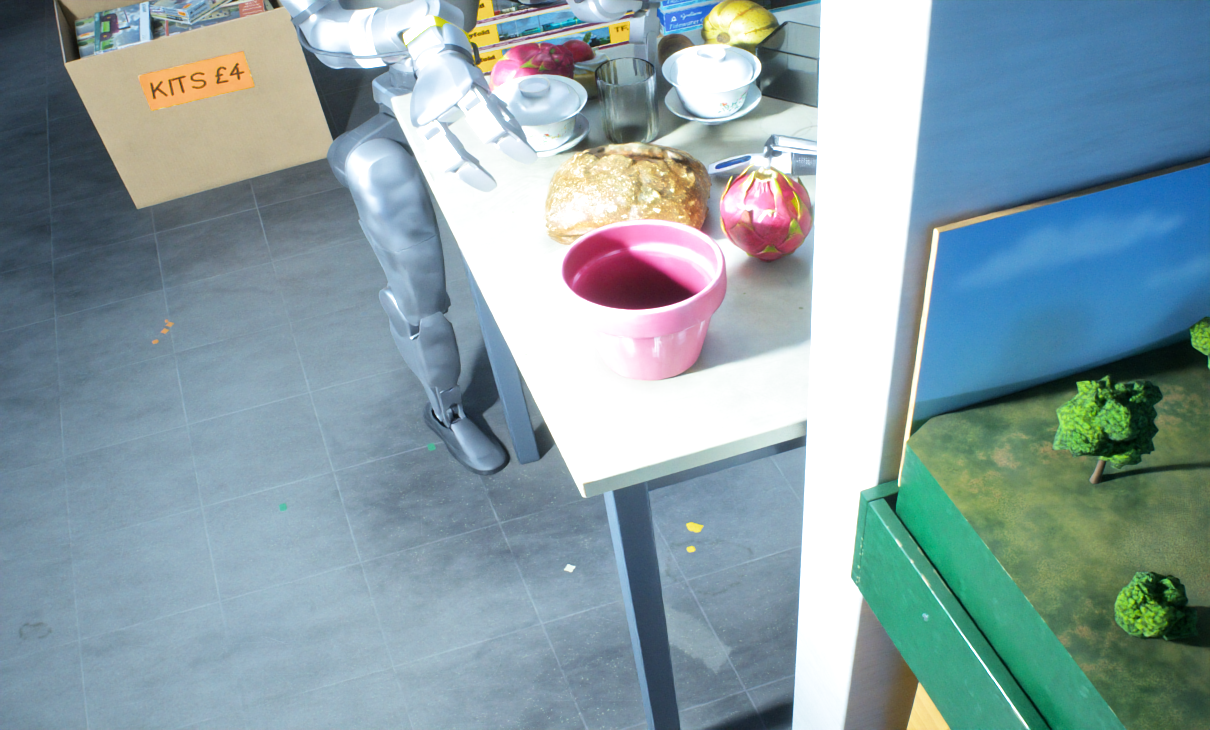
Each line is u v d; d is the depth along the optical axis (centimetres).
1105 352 91.2
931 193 74.1
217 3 261.8
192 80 257.6
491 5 269.4
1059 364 90.4
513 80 142.2
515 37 277.5
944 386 87.6
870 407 92.3
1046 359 89.3
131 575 198.6
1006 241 77.6
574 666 179.9
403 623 187.8
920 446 87.8
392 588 192.9
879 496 96.4
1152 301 88.1
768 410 110.8
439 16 129.6
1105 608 76.3
